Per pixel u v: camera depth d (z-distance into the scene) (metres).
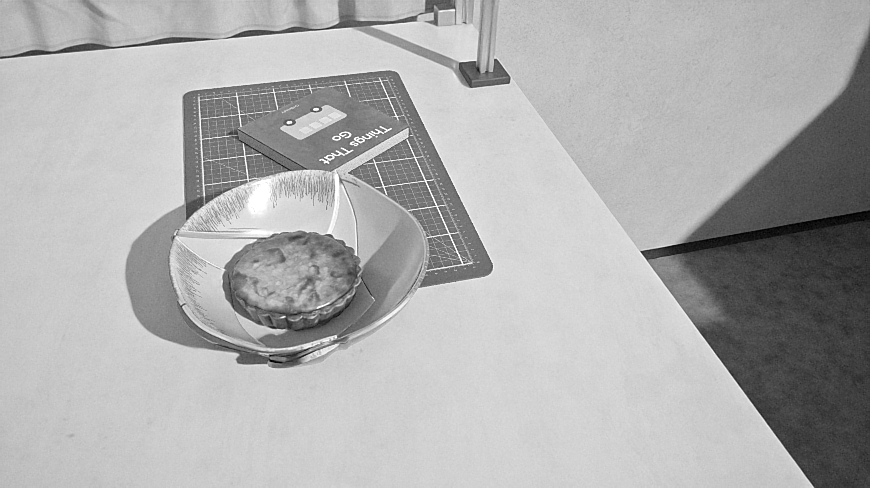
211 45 1.113
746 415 0.609
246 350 0.562
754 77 1.606
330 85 1.021
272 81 1.031
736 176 1.793
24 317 0.674
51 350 0.645
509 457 0.573
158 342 0.655
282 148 0.863
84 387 0.615
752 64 1.580
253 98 0.988
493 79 1.029
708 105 1.621
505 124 0.957
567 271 0.740
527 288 0.720
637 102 1.560
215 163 0.868
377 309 0.663
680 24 1.463
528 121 0.964
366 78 1.039
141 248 0.752
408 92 1.016
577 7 1.375
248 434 0.583
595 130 1.577
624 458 0.575
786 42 1.567
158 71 1.046
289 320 0.635
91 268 0.727
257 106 0.972
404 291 0.649
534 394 0.620
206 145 0.897
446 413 0.603
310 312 0.643
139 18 1.091
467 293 0.712
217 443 0.576
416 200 0.821
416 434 0.587
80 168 0.858
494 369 0.640
